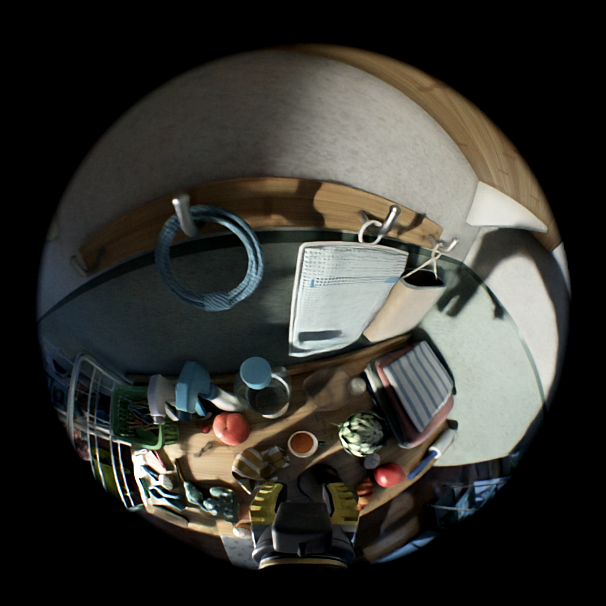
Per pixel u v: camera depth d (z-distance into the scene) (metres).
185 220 0.058
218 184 0.078
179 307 0.161
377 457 0.224
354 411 0.338
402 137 0.064
